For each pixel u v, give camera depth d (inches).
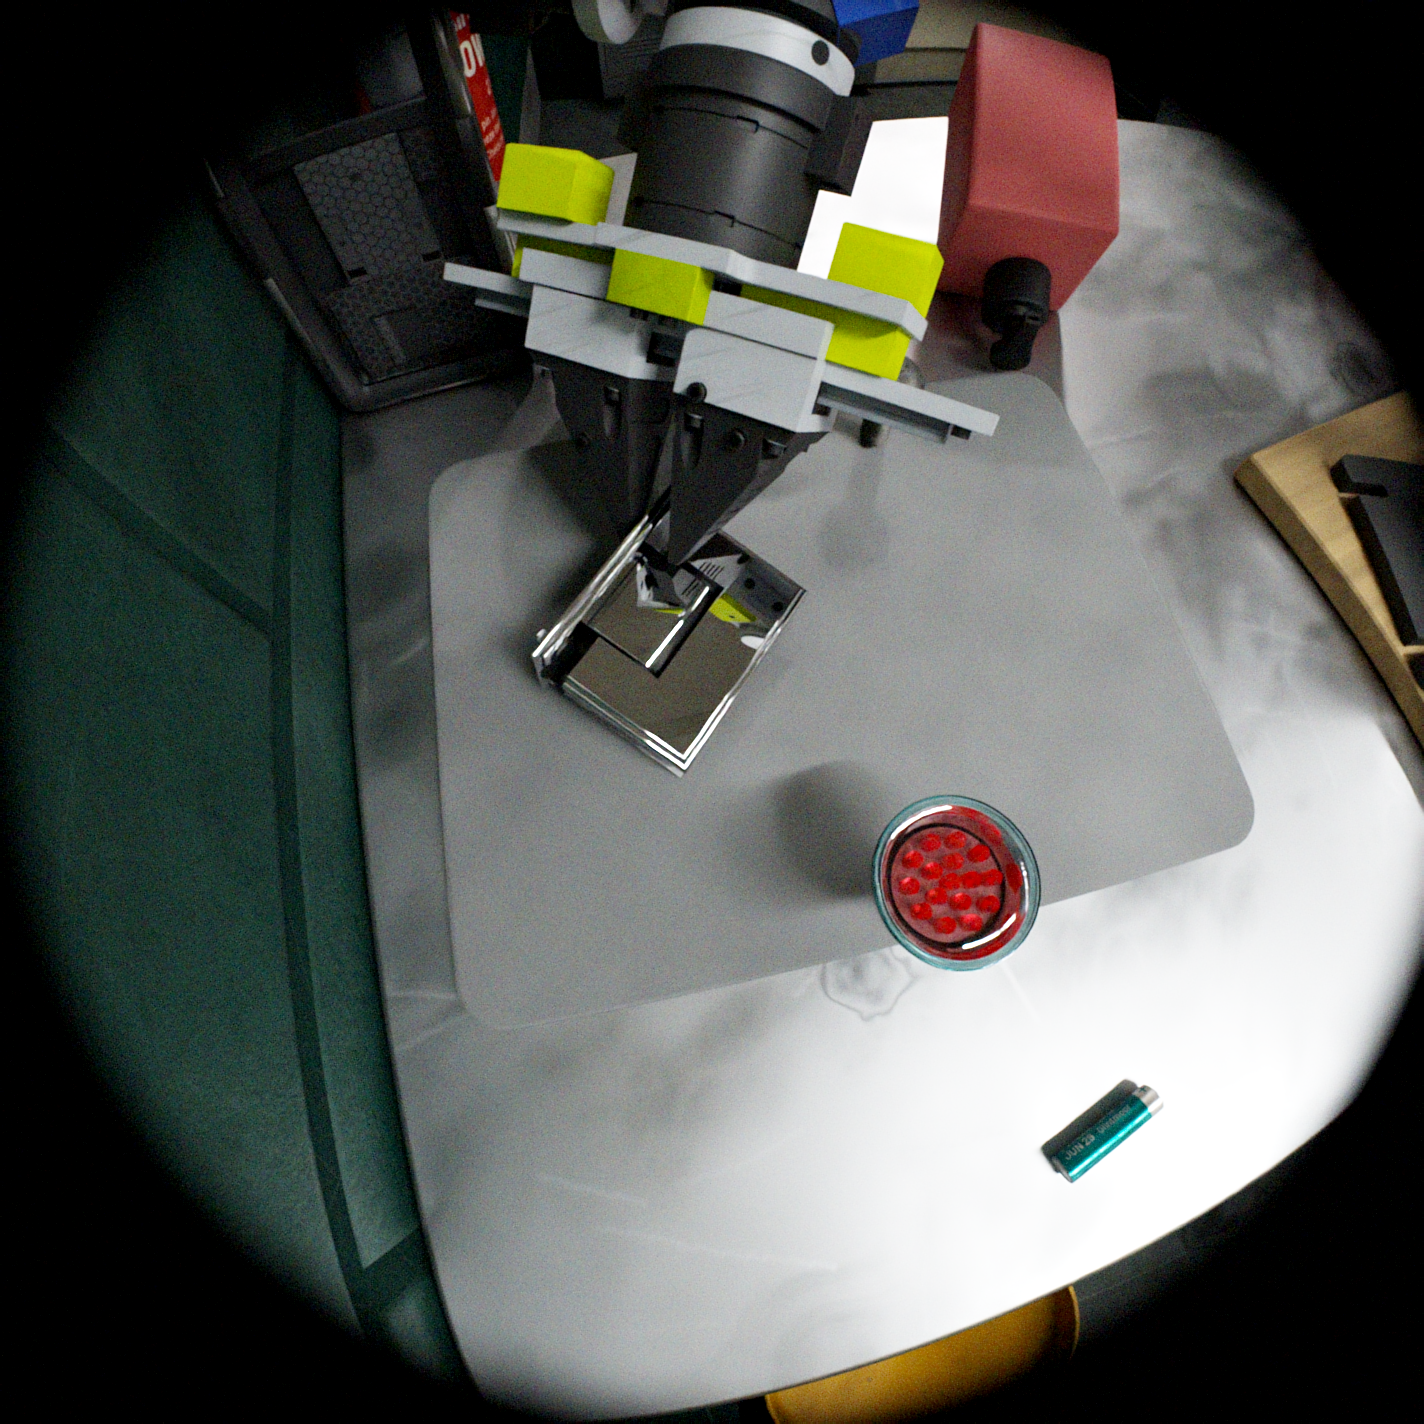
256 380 9.77
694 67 5.94
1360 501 10.81
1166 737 10.05
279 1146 6.00
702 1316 7.44
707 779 9.86
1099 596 10.98
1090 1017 8.74
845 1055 8.63
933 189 15.60
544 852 9.47
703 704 9.38
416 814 9.86
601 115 75.82
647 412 8.79
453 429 12.62
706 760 9.96
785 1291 7.55
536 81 73.14
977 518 11.56
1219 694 10.50
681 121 6.30
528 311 8.80
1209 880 9.39
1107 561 11.24
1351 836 9.56
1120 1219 7.72
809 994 8.93
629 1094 8.47
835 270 7.40
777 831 9.57
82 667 5.23
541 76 80.84
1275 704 10.43
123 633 5.89
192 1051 5.32
